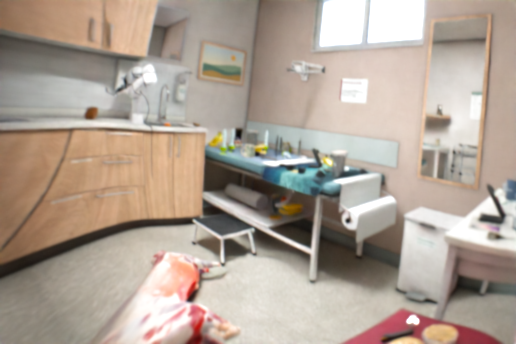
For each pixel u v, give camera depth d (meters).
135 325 1.069
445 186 2.118
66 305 1.460
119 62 2.166
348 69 2.692
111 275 1.559
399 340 0.696
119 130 1.903
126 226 1.986
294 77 3.089
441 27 2.203
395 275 2.131
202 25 2.981
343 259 2.321
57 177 1.704
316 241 1.927
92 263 1.680
